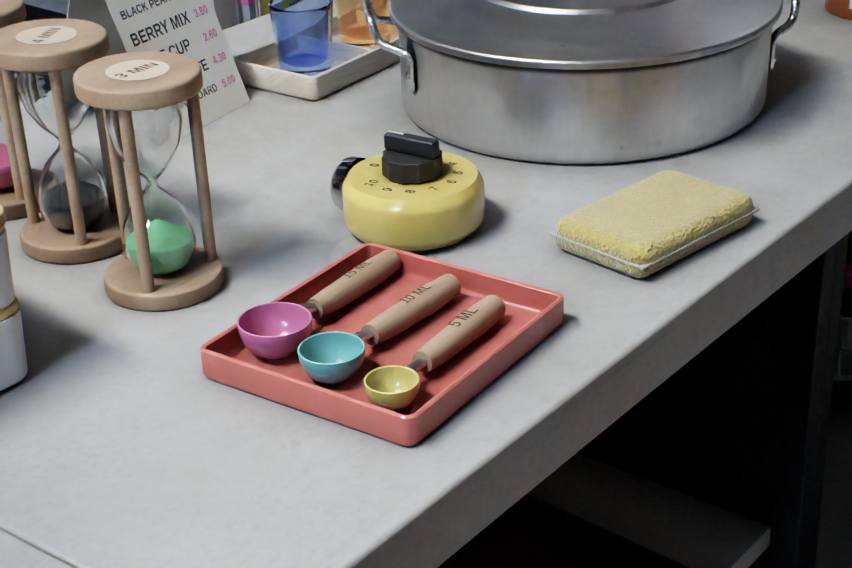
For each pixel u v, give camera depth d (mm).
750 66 1051
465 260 906
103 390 784
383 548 666
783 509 1153
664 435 1197
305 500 691
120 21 1063
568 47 1001
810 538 1176
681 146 1033
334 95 1168
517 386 775
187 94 815
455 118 1051
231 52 1265
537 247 919
